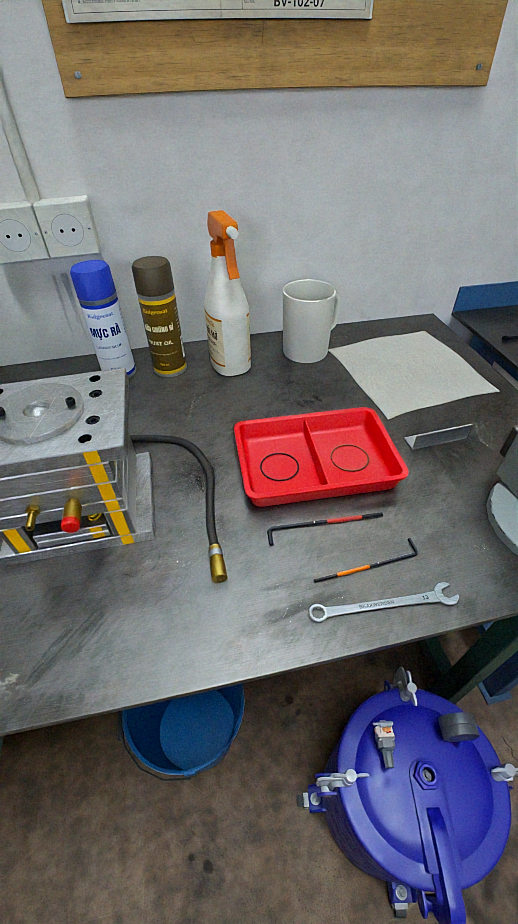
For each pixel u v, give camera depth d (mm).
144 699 411
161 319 723
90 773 1049
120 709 409
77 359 862
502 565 510
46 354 856
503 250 910
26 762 1065
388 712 799
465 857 648
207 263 800
